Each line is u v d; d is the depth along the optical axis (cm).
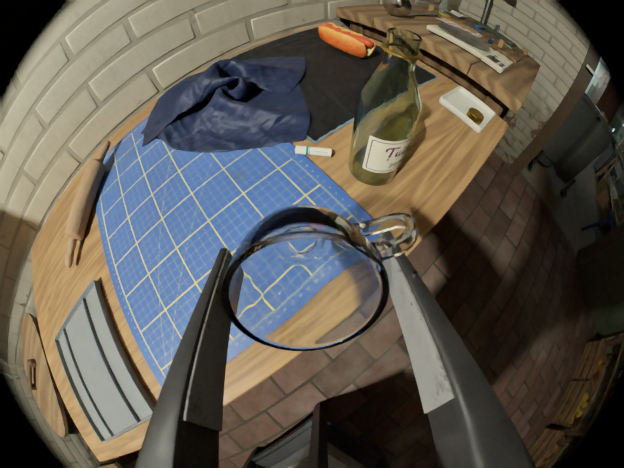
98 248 24.2
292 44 39.8
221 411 5.9
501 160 118.3
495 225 102.0
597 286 61.7
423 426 69.9
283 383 81.9
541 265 91.3
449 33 32.7
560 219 100.8
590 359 45.9
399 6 34.8
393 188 25.3
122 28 17.5
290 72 32.4
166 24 24.3
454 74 38.6
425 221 23.8
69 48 10.4
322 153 26.3
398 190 25.2
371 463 54.7
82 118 25.0
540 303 83.5
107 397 16.2
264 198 25.0
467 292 91.0
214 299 7.8
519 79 31.4
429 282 94.0
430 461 60.6
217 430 5.2
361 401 77.7
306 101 31.1
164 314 20.8
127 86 29.3
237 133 28.6
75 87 18.6
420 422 71.0
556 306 80.7
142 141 30.6
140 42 23.6
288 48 39.0
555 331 75.0
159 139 30.2
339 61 35.8
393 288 8.7
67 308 20.8
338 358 85.2
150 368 18.5
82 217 23.6
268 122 28.3
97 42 15.4
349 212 24.0
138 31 20.9
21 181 16.4
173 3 20.7
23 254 23.1
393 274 8.6
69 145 25.8
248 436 72.1
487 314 86.1
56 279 22.5
